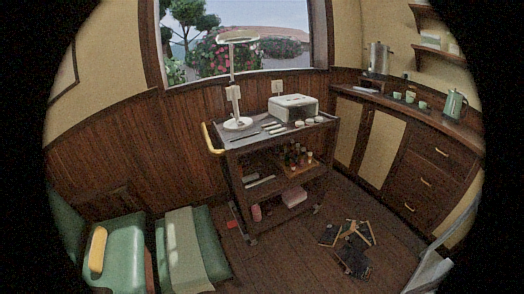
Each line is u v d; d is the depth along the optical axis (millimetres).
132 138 711
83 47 297
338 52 1082
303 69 1004
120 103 587
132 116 663
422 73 727
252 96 961
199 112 855
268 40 8018
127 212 867
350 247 758
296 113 823
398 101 744
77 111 433
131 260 420
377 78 950
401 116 724
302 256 838
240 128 696
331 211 1118
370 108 934
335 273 694
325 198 1241
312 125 652
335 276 677
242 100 944
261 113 893
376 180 1043
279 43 8265
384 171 956
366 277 597
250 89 932
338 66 1153
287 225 1061
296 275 730
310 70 1032
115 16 331
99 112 527
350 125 1168
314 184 1402
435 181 555
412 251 621
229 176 851
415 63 749
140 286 343
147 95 655
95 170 625
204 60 1649
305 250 873
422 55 651
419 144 644
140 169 812
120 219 605
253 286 687
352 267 639
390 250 707
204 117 884
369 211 1042
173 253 529
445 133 456
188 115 832
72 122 429
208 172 1072
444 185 489
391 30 795
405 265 562
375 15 841
